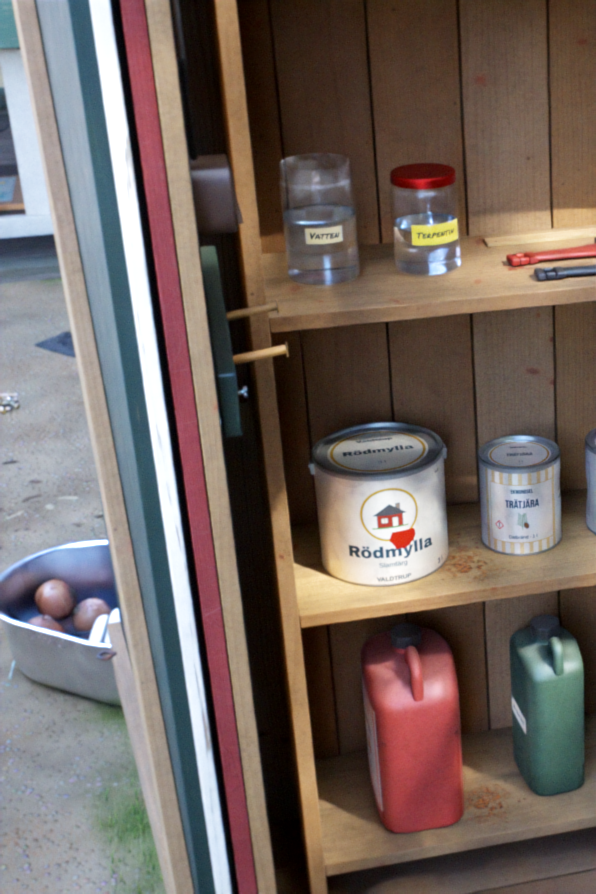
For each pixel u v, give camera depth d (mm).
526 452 2089
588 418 2233
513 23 1971
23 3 1680
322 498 1999
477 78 1988
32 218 4809
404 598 1989
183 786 1602
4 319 4403
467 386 2161
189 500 1464
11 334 4292
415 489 1978
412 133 1994
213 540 1590
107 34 1278
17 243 5059
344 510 1977
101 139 1318
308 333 2067
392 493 1963
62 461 3540
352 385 2115
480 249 2013
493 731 2403
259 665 2235
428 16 1939
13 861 2285
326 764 2330
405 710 2092
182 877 1728
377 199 2038
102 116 1311
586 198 2094
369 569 2005
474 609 2313
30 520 3276
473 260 1971
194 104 1891
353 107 1961
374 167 2000
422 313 1832
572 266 1910
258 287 1765
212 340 1510
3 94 6866
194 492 1462
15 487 3420
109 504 1705
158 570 1495
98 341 1664
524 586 2026
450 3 1940
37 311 4462
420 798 2158
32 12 1683
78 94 1323
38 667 2659
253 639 2215
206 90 1888
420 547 2015
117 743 2550
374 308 1814
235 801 1616
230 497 2117
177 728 1572
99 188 1334
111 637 2318
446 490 2219
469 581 2028
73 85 1361
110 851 2304
